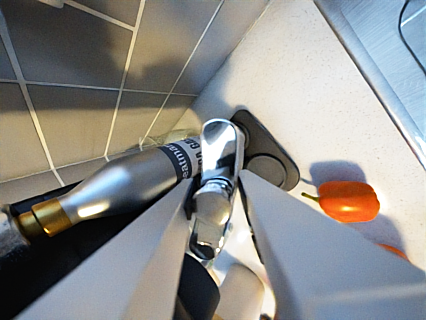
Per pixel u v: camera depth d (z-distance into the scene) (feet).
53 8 0.401
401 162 0.734
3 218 0.258
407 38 0.936
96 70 0.612
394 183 0.775
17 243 0.259
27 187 0.934
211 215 0.230
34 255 0.288
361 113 0.756
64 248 0.397
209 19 0.694
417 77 0.617
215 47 0.882
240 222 1.563
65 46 0.487
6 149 0.704
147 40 0.620
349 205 0.726
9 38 0.407
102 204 0.368
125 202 0.399
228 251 1.879
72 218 0.337
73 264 0.390
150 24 0.571
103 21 0.485
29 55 0.458
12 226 0.259
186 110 1.426
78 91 0.648
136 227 0.165
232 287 1.579
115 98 0.800
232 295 1.506
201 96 1.292
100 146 1.141
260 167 1.114
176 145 0.588
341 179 0.905
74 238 0.418
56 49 0.481
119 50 0.593
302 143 0.961
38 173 0.993
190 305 0.325
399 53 0.623
